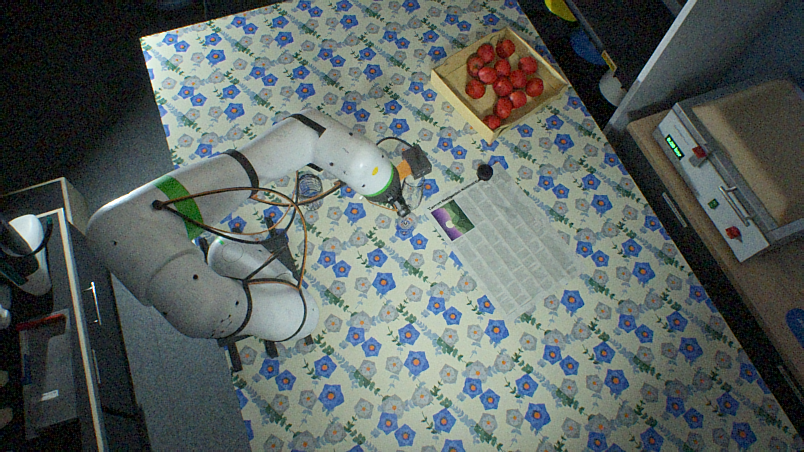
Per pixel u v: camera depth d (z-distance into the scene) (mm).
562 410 1436
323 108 1804
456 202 1679
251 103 1801
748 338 1692
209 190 986
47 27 2972
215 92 1813
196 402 2203
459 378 1459
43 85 2813
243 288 959
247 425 1389
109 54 2913
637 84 1865
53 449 1729
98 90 2814
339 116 1794
